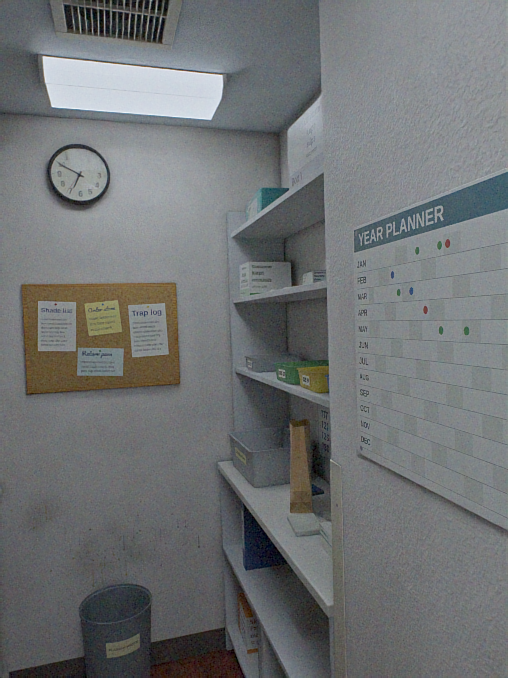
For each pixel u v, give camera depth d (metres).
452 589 0.713
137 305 2.200
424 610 0.781
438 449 0.721
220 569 2.360
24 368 2.096
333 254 1.039
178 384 2.277
